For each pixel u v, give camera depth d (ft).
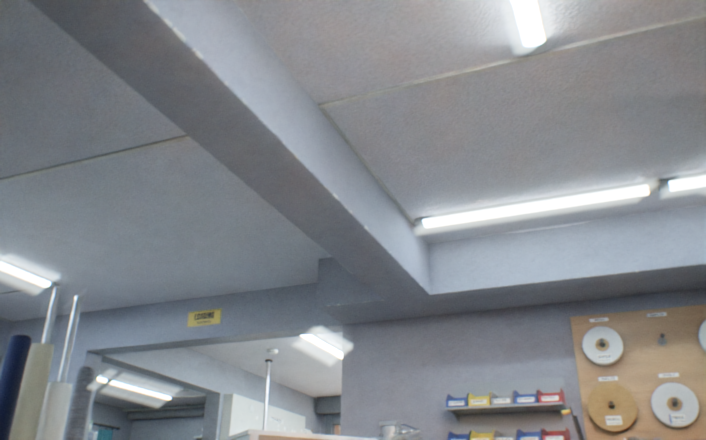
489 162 10.387
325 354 22.158
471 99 8.875
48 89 8.847
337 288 13.779
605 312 12.799
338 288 13.770
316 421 29.345
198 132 7.711
